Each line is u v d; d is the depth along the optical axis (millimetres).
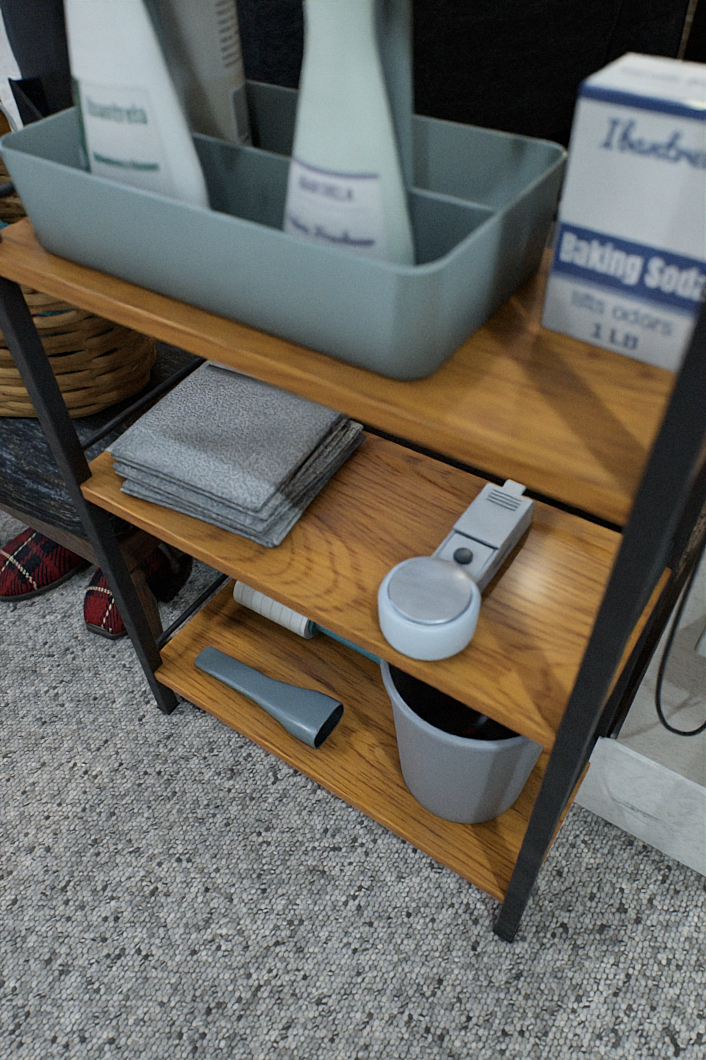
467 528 572
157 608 943
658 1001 715
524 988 724
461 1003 717
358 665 866
